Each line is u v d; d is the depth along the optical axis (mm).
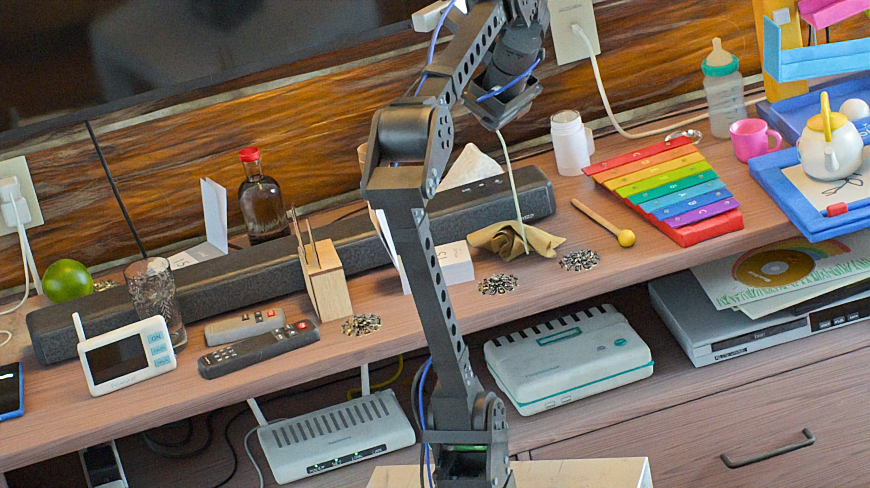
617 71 3939
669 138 3854
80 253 3824
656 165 3709
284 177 3862
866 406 3741
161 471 3722
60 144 3756
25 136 3730
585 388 3660
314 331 3477
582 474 3303
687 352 3719
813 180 3603
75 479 3748
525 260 3585
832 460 3764
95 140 3662
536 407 3648
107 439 3400
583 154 3792
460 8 3483
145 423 3405
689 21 3937
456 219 3636
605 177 3705
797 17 3763
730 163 3740
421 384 3158
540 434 3615
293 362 3445
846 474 3781
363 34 3656
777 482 3754
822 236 3464
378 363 3891
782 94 3807
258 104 3803
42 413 3449
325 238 3627
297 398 3841
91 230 3813
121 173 3789
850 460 3773
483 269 3585
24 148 3745
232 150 3821
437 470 3183
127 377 3462
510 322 3929
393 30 3667
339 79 3824
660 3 3912
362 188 2976
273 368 3440
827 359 3691
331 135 3854
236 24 3587
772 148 3719
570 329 3749
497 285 3517
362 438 3633
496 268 3580
